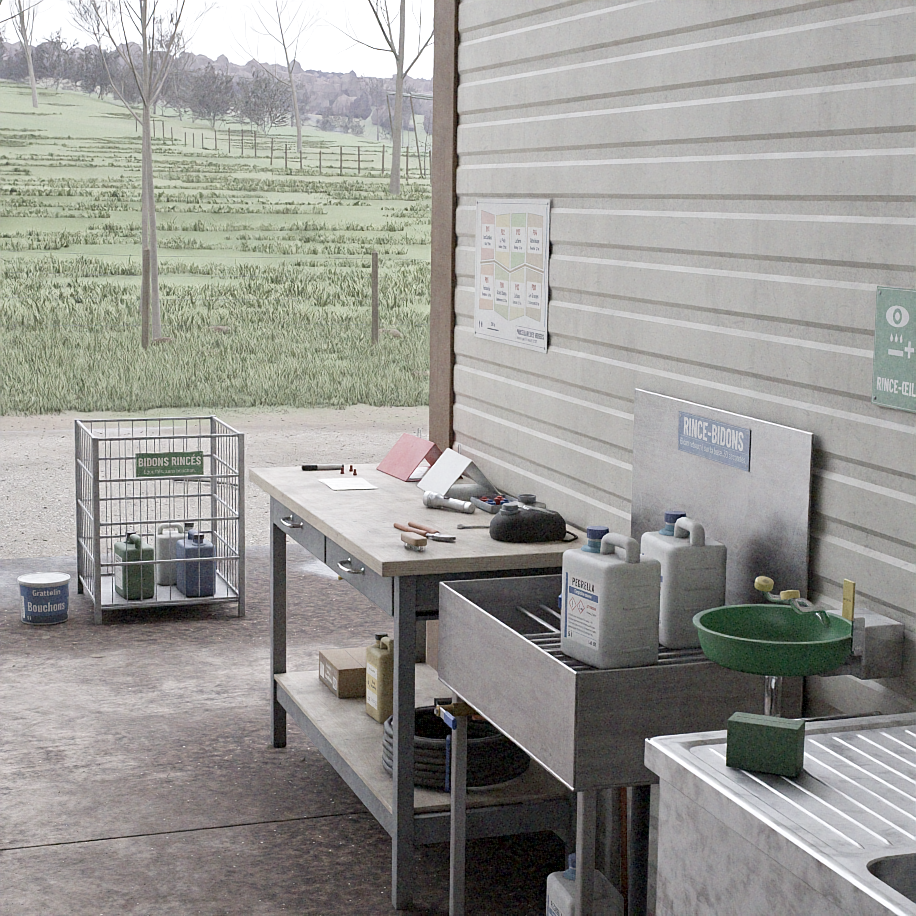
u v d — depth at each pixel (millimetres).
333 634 7113
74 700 6140
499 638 3772
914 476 3172
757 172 3679
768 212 3654
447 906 4401
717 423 3842
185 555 7395
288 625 7252
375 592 4445
